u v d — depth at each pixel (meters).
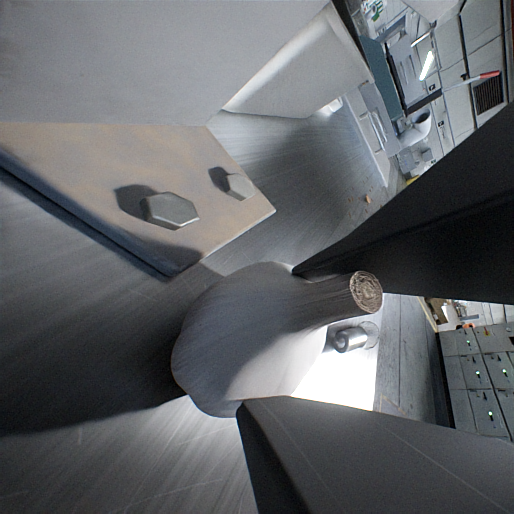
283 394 0.053
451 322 9.424
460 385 3.331
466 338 3.922
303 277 0.059
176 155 0.071
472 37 7.755
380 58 0.799
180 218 0.062
